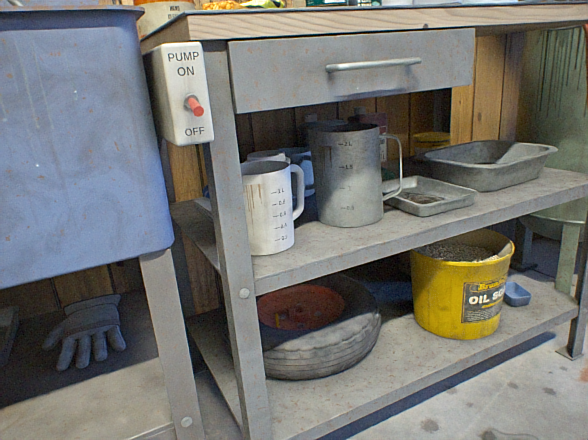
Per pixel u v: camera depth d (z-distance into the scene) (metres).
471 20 0.724
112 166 0.499
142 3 0.900
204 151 0.629
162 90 0.508
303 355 0.913
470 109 1.580
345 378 0.951
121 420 0.650
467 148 1.211
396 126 1.455
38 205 0.476
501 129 1.677
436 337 1.064
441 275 0.999
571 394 1.074
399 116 1.450
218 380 0.979
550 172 1.127
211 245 0.836
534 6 0.777
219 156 0.608
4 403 0.706
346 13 0.623
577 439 0.951
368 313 1.013
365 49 0.651
